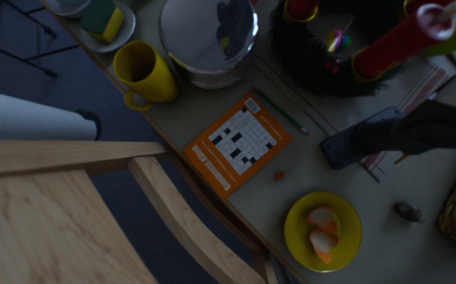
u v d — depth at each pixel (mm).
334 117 253
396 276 227
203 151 250
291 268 235
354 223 224
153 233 963
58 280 72
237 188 250
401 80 254
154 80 183
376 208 238
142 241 961
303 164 249
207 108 264
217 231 950
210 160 249
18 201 78
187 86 269
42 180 95
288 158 251
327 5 248
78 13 272
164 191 194
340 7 251
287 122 257
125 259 108
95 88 1071
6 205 73
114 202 991
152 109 268
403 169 242
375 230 235
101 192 1000
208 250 180
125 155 171
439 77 252
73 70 1092
